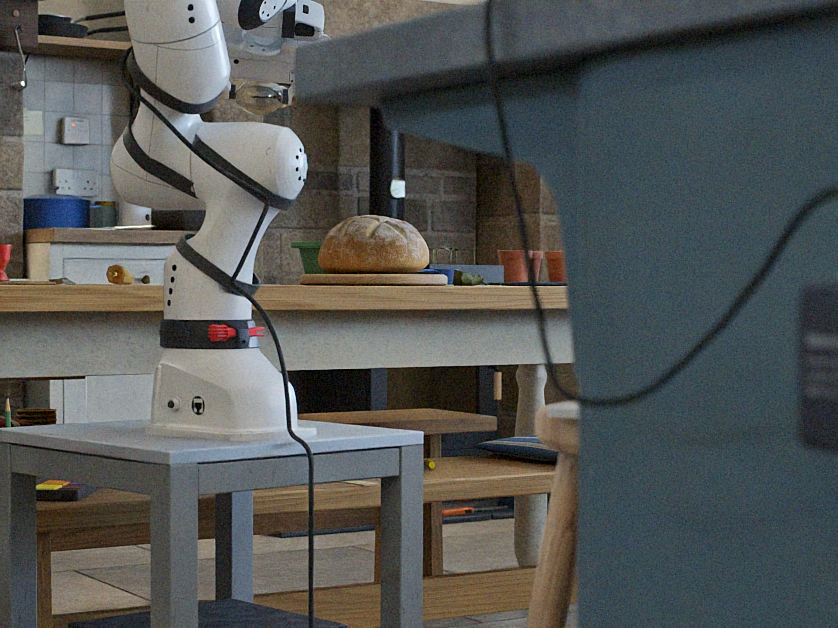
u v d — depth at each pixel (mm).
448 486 2659
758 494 832
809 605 804
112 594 4119
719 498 856
